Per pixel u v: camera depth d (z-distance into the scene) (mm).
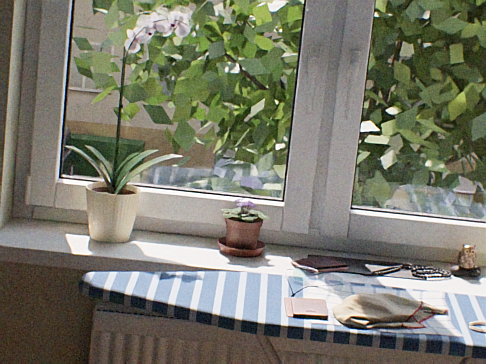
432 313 2986
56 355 3425
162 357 3313
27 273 3386
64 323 3408
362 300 2918
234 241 3387
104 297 2941
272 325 2824
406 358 3297
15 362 3431
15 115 3427
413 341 2822
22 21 3387
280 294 3016
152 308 2900
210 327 3295
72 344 3418
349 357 3301
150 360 3321
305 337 2826
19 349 3424
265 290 3033
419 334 2846
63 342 3418
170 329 3298
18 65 3396
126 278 3015
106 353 3320
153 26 3345
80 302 3397
